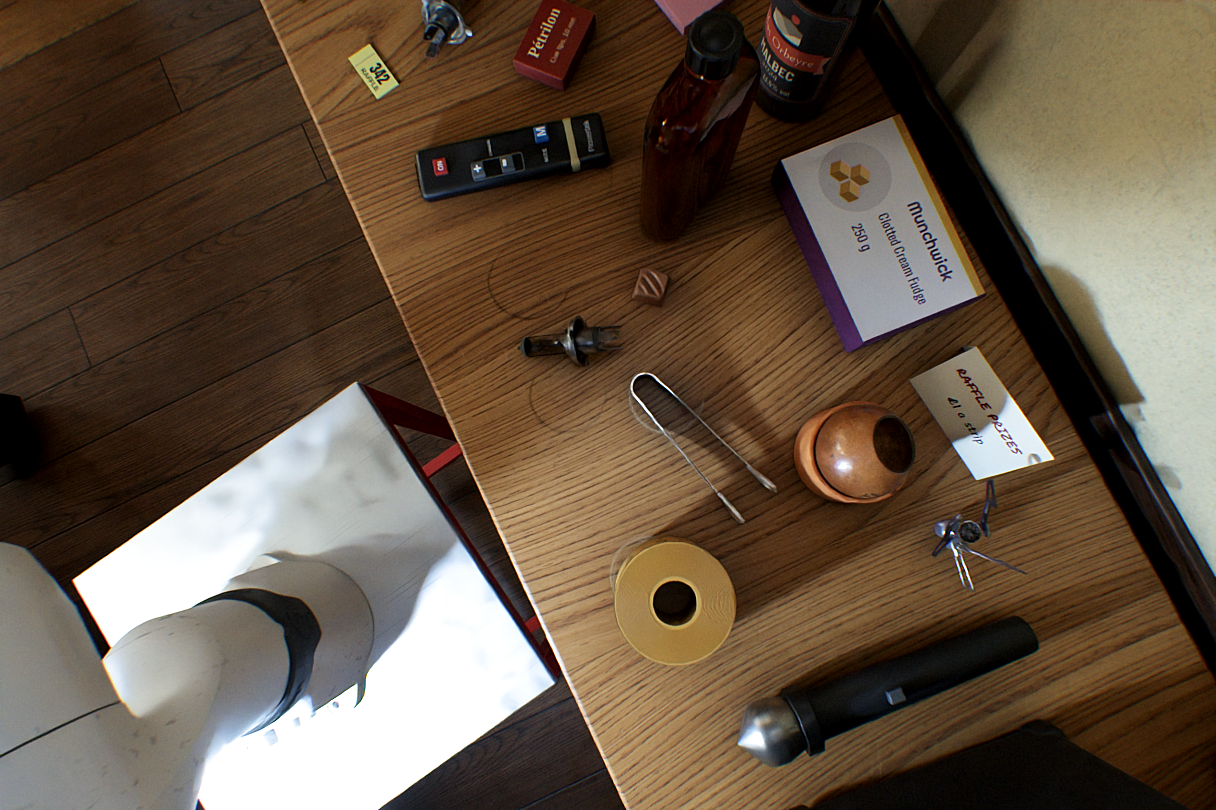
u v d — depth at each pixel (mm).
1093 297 501
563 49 570
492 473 555
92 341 1517
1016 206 532
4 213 1556
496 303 570
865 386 553
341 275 1514
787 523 544
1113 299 484
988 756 486
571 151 564
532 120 586
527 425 558
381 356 1492
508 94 589
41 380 1511
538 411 559
